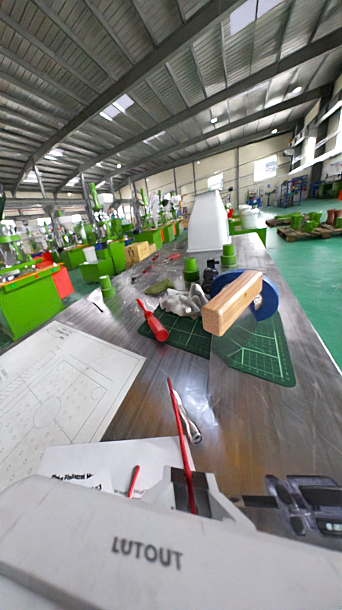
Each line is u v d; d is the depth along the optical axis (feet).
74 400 0.916
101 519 0.213
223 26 18.061
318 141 32.747
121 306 1.883
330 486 0.430
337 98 24.756
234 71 24.667
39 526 0.207
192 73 23.767
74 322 1.780
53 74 20.611
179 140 46.437
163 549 0.181
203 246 3.379
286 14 17.814
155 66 19.161
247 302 0.799
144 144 45.512
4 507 0.232
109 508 0.227
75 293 10.554
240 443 0.605
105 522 0.209
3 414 0.936
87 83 22.136
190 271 2.063
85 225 26.867
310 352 0.867
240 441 0.610
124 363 1.083
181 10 15.648
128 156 52.748
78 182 66.516
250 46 20.928
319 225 10.426
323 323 3.964
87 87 23.389
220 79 25.831
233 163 56.288
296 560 0.169
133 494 0.548
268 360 0.871
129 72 21.173
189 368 0.942
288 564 0.166
